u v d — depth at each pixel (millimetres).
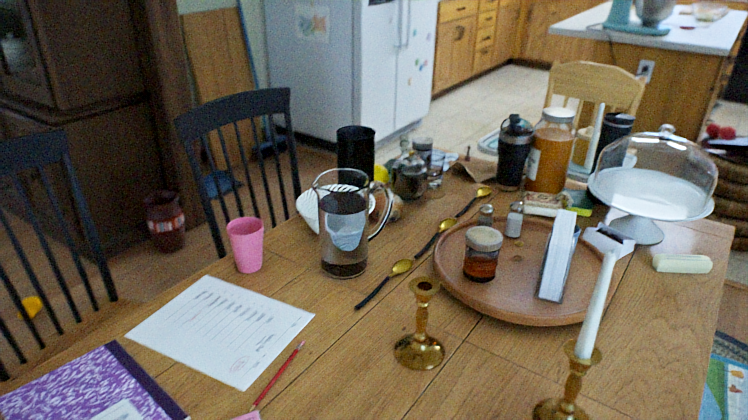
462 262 1136
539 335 993
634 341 984
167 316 1019
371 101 3391
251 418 803
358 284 1120
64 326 1422
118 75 2295
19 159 1272
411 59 3647
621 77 1814
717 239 1307
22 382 871
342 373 901
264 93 1650
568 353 745
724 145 2668
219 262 1180
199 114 1485
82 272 1429
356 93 3296
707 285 1140
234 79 3297
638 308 1068
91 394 838
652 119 2919
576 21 3171
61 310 2170
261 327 997
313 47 3349
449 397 861
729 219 2595
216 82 3191
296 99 3615
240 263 1134
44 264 2449
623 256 1233
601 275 680
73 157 2239
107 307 1493
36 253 2526
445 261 1138
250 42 3492
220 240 1596
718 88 3449
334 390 869
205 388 867
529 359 938
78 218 2392
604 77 1849
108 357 908
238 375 893
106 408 815
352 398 855
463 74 4897
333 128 3524
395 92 3612
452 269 1112
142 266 2450
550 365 927
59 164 2250
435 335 988
